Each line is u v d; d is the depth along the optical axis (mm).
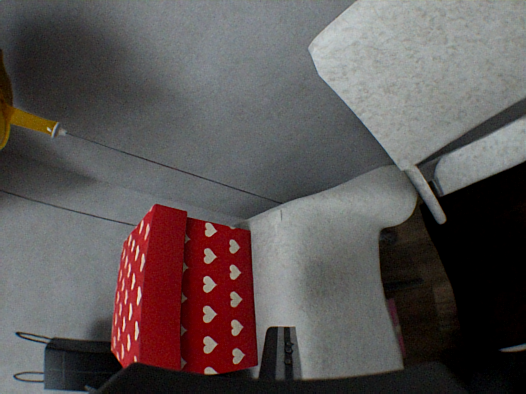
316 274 210
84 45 281
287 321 184
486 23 126
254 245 251
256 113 467
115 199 695
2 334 315
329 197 262
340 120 487
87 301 509
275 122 493
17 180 496
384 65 195
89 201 634
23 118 200
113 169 629
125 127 477
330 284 213
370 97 222
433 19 147
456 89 188
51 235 518
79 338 446
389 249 782
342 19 177
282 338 92
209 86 397
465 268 274
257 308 214
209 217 913
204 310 184
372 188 288
